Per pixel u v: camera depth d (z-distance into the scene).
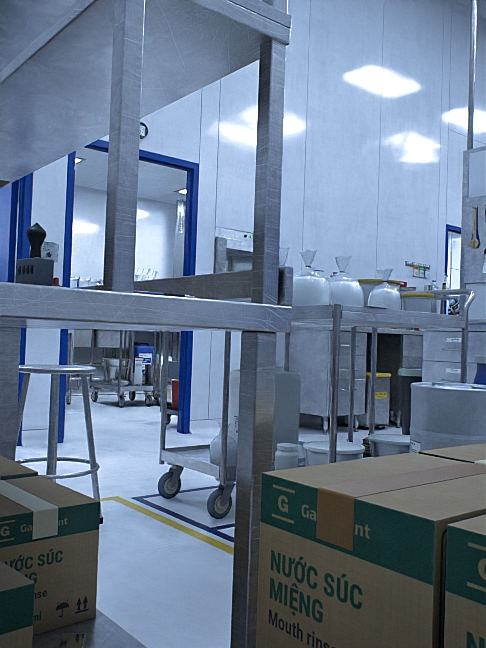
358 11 6.312
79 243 8.861
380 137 6.526
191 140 5.080
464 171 4.697
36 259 0.796
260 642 0.701
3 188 4.434
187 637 1.600
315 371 5.366
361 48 6.341
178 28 0.930
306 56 5.869
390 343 5.959
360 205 6.337
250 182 5.458
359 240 6.329
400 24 6.724
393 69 6.654
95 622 1.219
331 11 6.074
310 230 5.906
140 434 4.927
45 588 1.169
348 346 5.389
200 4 0.865
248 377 0.947
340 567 0.617
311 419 5.915
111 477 3.387
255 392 0.934
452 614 0.521
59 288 0.737
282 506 0.683
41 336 4.323
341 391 5.337
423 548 0.546
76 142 1.497
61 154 1.601
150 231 9.565
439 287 6.818
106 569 2.048
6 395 1.779
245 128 5.423
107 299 0.774
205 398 5.170
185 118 5.044
